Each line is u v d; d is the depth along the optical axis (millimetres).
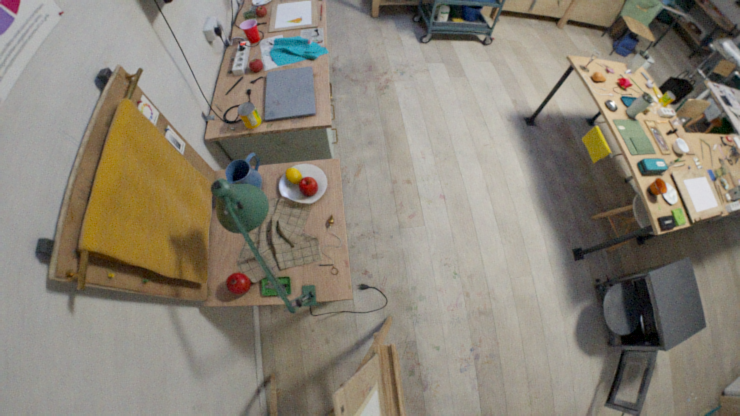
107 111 556
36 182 400
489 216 1928
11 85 321
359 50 2552
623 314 1397
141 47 743
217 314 1158
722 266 1749
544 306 1684
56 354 373
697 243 1847
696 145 1371
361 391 646
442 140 2161
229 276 964
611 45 2896
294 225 1112
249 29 1354
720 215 1165
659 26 3396
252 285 1018
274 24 1518
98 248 462
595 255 1819
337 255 1072
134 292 612
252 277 1028
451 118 2249
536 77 2504
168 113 933
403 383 1508
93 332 492
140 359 626
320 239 1095
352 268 1778
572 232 1888
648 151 1309
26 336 318
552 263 1798
